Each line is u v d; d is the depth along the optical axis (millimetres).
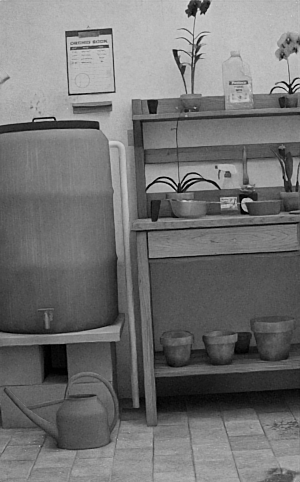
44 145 3893
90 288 3995
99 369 4045
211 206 4476
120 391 4573
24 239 3926
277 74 4460
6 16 4451
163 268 4530
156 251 3930
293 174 4493
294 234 3920
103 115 4481
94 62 4459
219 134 4483
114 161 4496
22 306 3959
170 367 4095
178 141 4487
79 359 4043
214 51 4455
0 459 3582
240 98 4274
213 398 4462
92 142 3997
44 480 3290
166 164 4495
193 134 4484
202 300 4539
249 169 4493
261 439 3683
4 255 3980
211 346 4059
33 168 3897
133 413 4250
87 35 4444
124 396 4575
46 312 3884
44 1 4445
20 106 4481
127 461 3489
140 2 4442
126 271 4197
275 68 4458
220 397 4475
